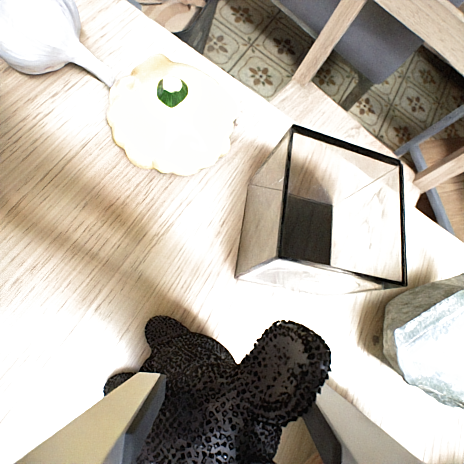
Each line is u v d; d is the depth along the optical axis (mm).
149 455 90
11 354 166
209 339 162
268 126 260
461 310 206
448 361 195
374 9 845
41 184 195
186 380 96
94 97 221
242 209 231
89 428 60
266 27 1348
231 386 90
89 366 175
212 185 229
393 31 858
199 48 759
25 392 164
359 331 231
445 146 1083
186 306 200
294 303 222
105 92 225
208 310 203
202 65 257
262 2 1385
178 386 95
